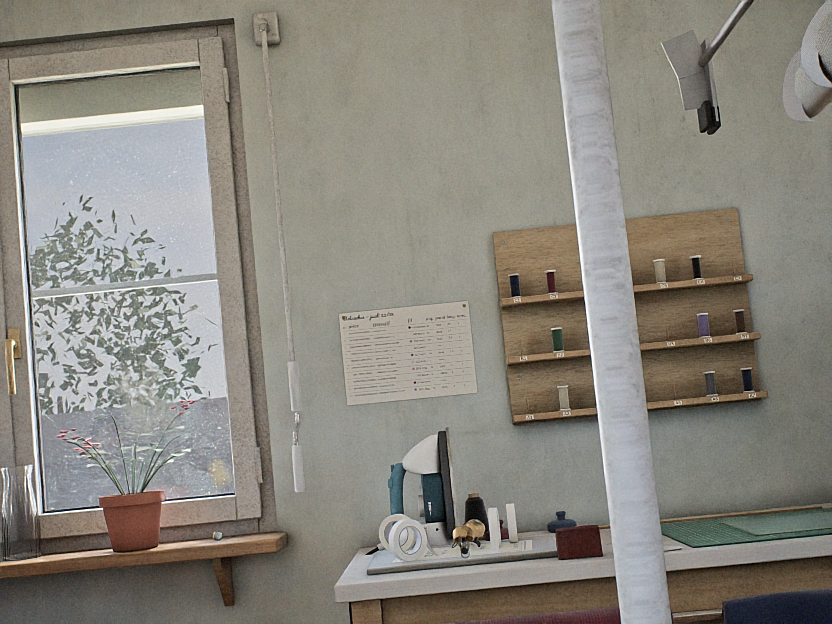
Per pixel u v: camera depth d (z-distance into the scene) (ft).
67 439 8.384
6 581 8.959
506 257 9.061
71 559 8.412
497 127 9.198
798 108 2.568
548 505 8.917
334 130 9.226
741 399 8.715
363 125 9.224
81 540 9.092
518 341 8.999
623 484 1.959
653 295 9.007
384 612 6.875
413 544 7.857
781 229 9.071
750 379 8.782
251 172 9.210
